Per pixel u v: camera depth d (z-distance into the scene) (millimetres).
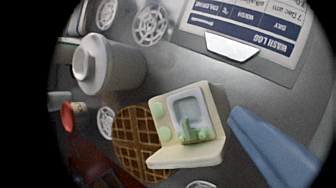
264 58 187
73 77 383
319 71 163
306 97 173
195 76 235
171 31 244
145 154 252
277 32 175
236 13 193
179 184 275
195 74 235
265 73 189
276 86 188
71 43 283
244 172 219
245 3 186
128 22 283
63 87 451
